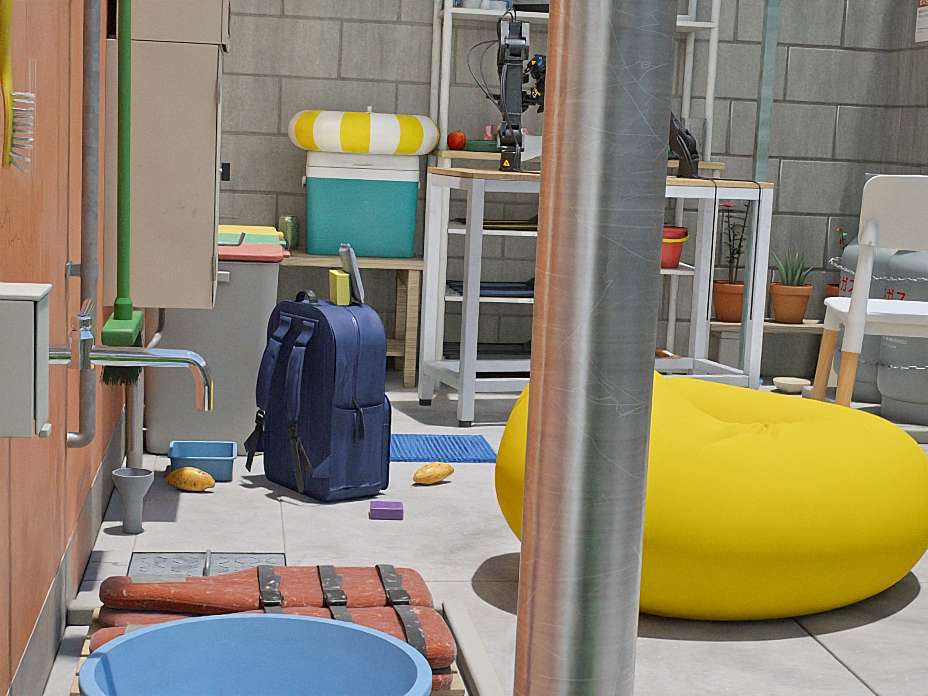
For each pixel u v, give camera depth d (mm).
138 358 1884
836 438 2816
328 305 3523
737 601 2677
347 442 3479
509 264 5480
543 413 462
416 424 4460
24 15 1931
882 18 5541
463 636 2514
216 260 3421
